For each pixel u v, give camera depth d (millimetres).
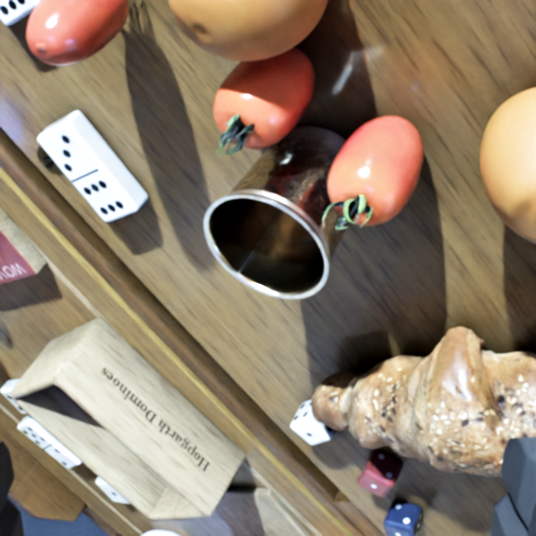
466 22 261
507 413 327
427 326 367
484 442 330
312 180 295
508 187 237
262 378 452
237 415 490
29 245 462
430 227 328
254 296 407
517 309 335
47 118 386
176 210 389
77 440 518
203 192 373
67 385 457
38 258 465
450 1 259
